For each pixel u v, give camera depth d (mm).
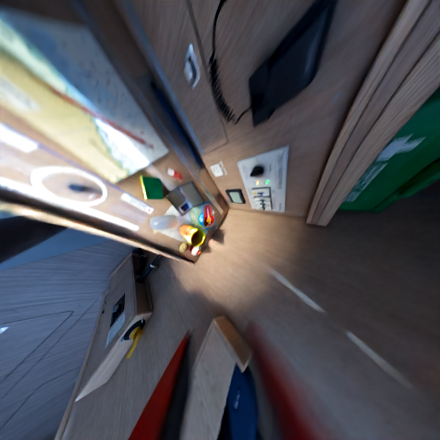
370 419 218
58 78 222
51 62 218
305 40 153
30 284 717
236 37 195
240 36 193
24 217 560
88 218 274
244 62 207
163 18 229
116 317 569
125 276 794
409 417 210
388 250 297
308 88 193
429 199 324
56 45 221
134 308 542
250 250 475
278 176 332
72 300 844
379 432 213
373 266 291
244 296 385
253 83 193
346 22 155
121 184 302
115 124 271
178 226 466
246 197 527
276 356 283
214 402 241
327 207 317
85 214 269
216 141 358
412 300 251
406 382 220
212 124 319
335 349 253
